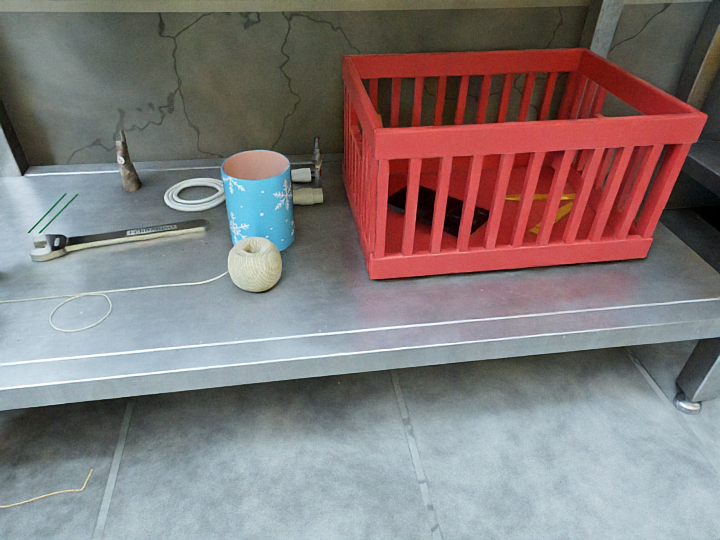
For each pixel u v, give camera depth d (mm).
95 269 735
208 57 928
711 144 1103
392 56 816
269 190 709
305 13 908
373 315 669
